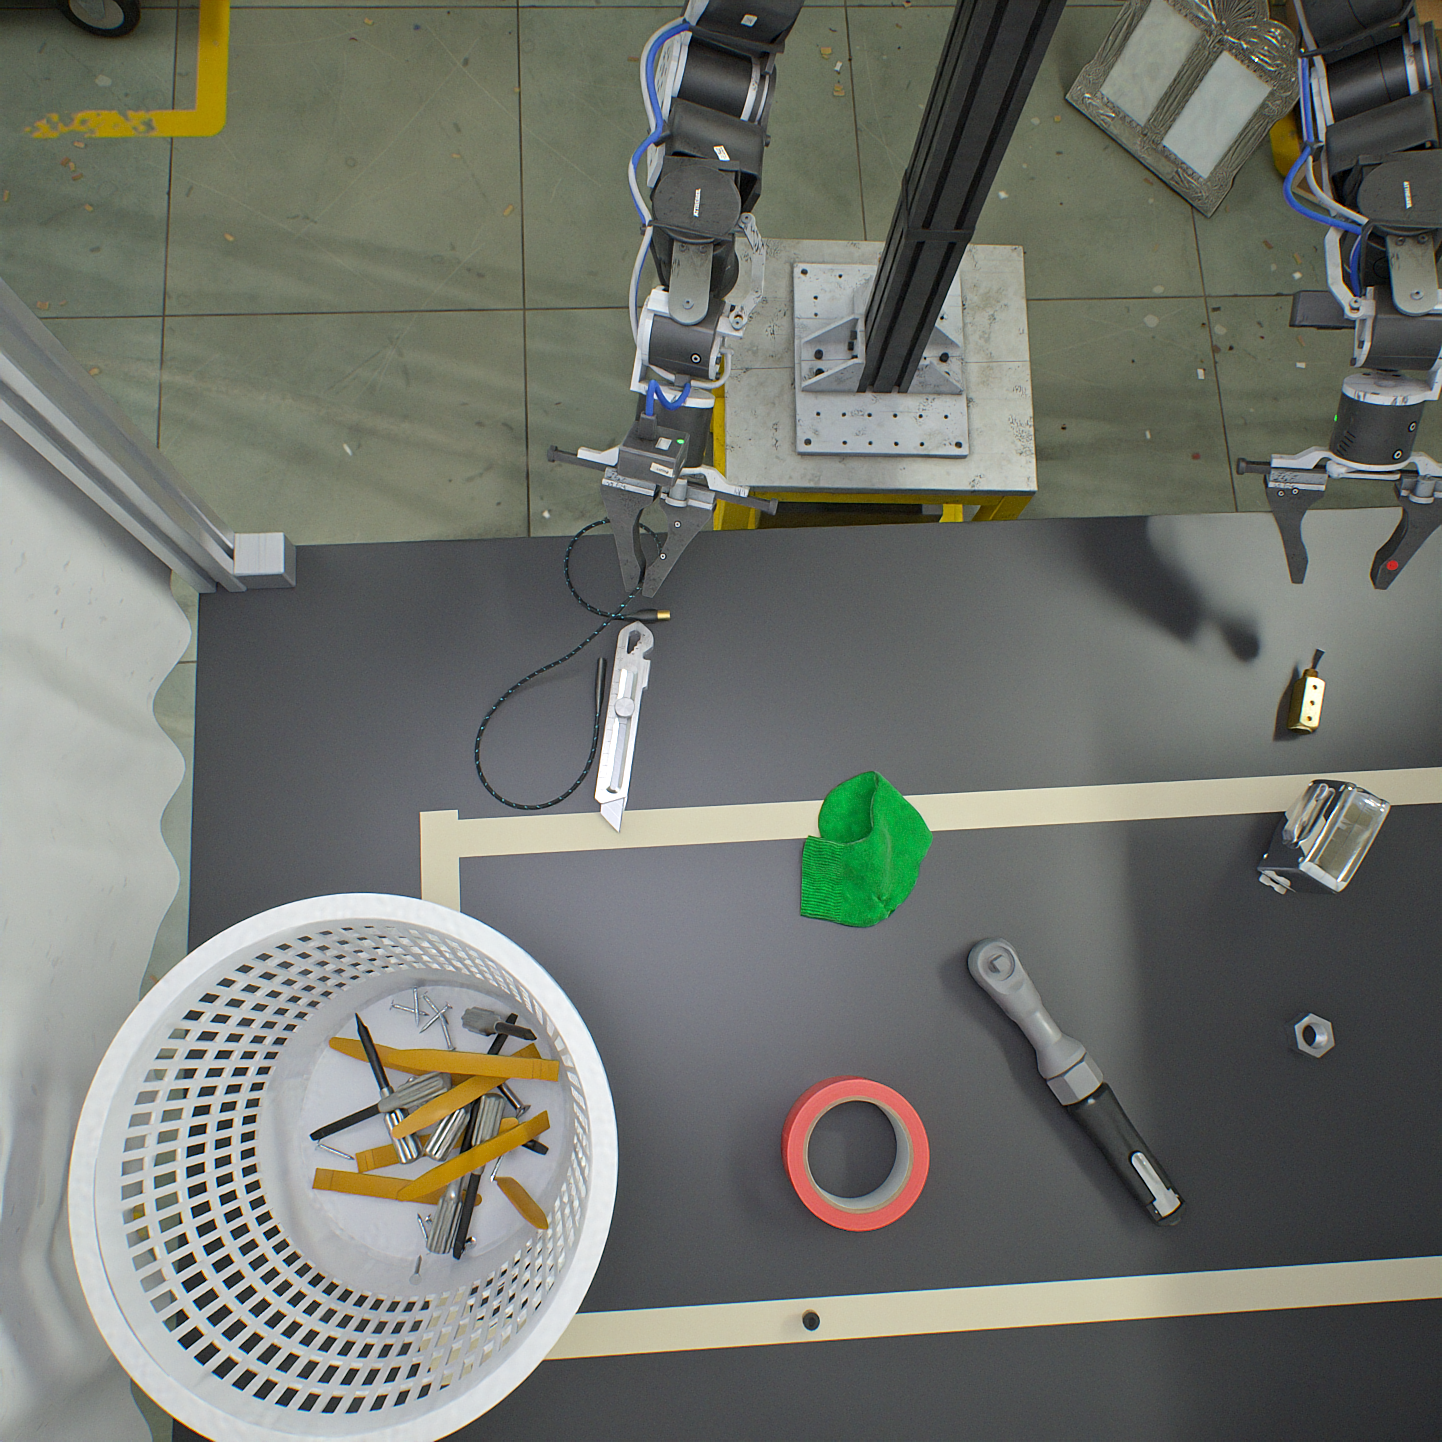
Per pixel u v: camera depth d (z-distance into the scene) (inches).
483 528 73.86
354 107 79.32
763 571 41.50
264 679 39.76
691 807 39.67
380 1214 36.44
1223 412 78.32
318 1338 30.26
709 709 40.40
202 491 73.34
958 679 41.10
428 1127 37.03
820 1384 36.30
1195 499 76.92
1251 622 42.13
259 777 39.09
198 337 75.38
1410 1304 37.73
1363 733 41.52
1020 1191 37.77
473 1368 27.22
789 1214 37.25
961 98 37.88
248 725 39.42
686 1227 37.00
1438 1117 38.97
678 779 39.85
